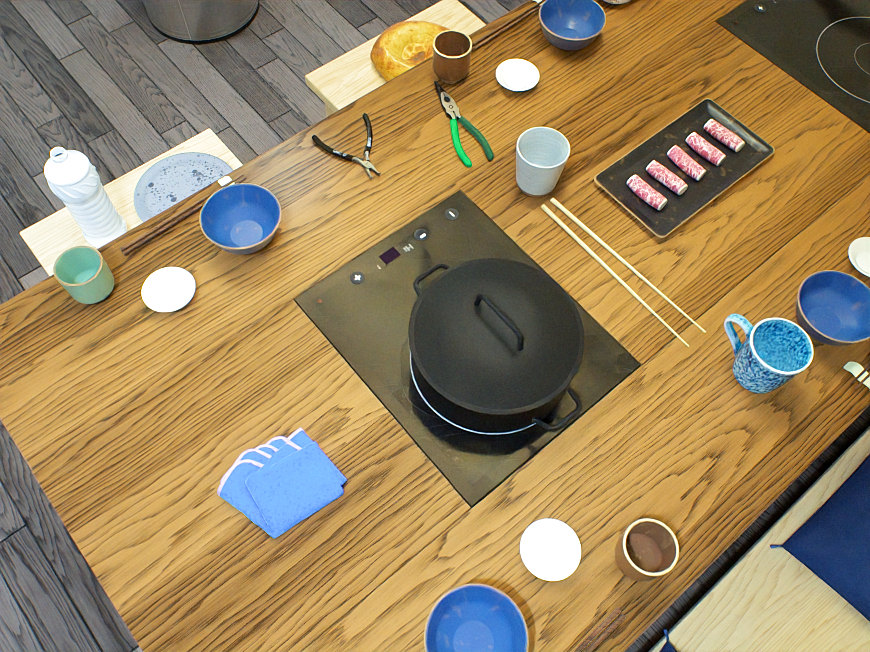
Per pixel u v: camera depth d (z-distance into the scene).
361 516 1.027
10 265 1.999
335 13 2.477
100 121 2.234
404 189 1.283
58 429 1.069
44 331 1.139
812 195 1.306
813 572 1.292
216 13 2.312
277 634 0.955
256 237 1.218
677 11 1.509
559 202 1.281
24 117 2.232
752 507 1.050
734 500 1.054
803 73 1.441
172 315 1.158
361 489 1.044
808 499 1.377
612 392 1.123
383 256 1.219
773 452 1.088
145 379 1.108
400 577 0.992
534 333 1.044
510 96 1.389
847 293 1.178
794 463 1.082
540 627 0.969
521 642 0.916
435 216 1.260
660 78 1.422
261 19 2.452
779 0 1.532
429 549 1.009
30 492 1.725
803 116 1.390
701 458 1.080
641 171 1.310
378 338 1.152
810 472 1.808
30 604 1.616
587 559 1.010
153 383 1.106
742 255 1.244
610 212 1.275
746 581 1.306
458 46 1.386
